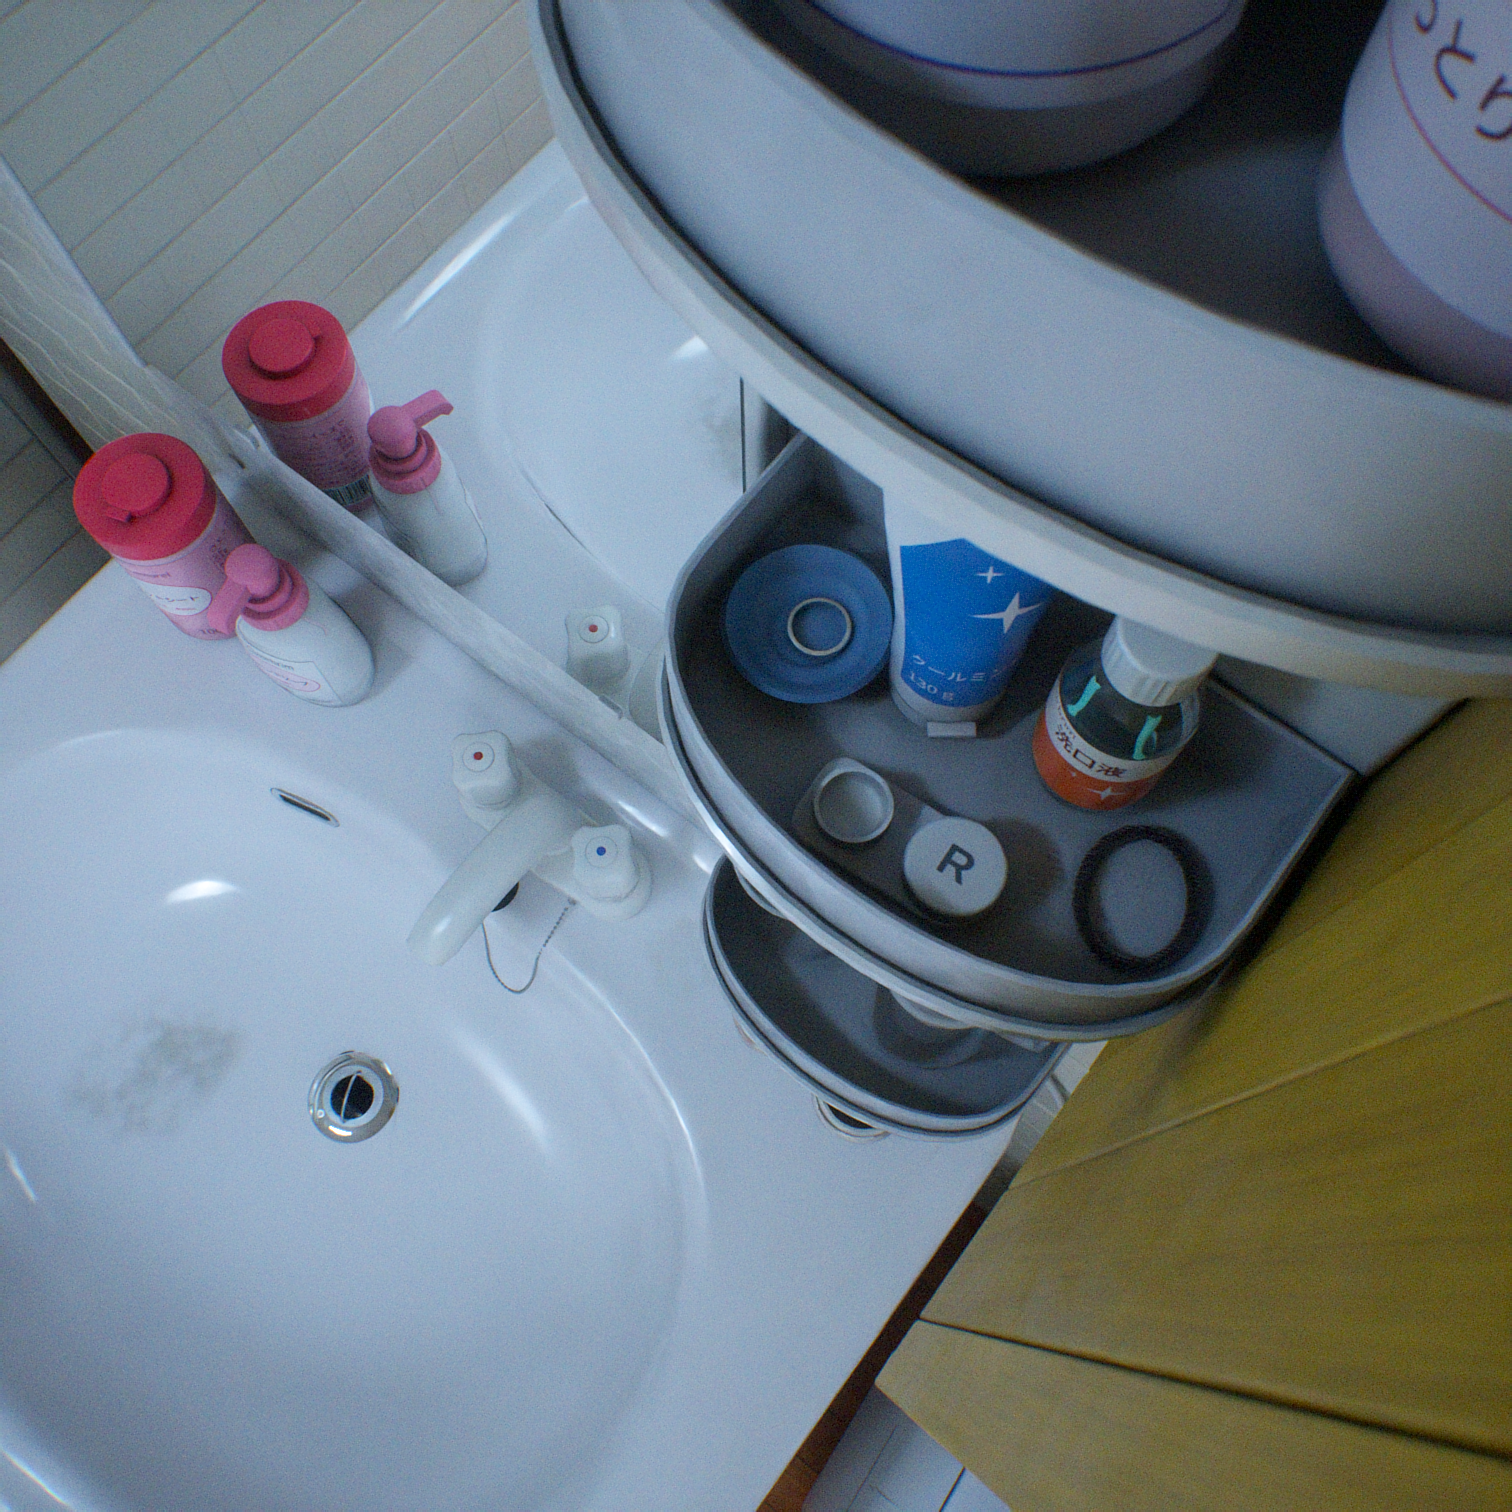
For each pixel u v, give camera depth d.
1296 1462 0.141
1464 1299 0.131
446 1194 1.025
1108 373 0.142
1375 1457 0.126
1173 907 0.404
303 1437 0.960
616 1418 0.874
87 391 1.246
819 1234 0.884
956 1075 0.684
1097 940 0.396
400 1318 0.995
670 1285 0.918
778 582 0.431
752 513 0.418
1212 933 0.399
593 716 0.906
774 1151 0.901
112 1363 0.953
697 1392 0.853
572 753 0.991
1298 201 0.180
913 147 0.173
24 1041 1.052
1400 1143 0.175
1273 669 0.370
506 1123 1.039
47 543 1.625
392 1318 0.995
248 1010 1.071
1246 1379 0.169
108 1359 0.954
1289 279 0.176
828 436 0.175
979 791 0.417
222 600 0.865
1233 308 0.175
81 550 1.677
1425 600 0.155
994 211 0.135
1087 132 0.170
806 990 0.699
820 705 0.426
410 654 1.023
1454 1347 0.127
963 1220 1.596
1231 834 0.412
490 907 0.893
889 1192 0.892
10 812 1.005
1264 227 0.179
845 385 0.171
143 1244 1.010
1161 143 0.184
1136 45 0.158
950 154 0.172
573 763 0.990
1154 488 0.154
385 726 1.003
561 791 0.986
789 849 0.373
